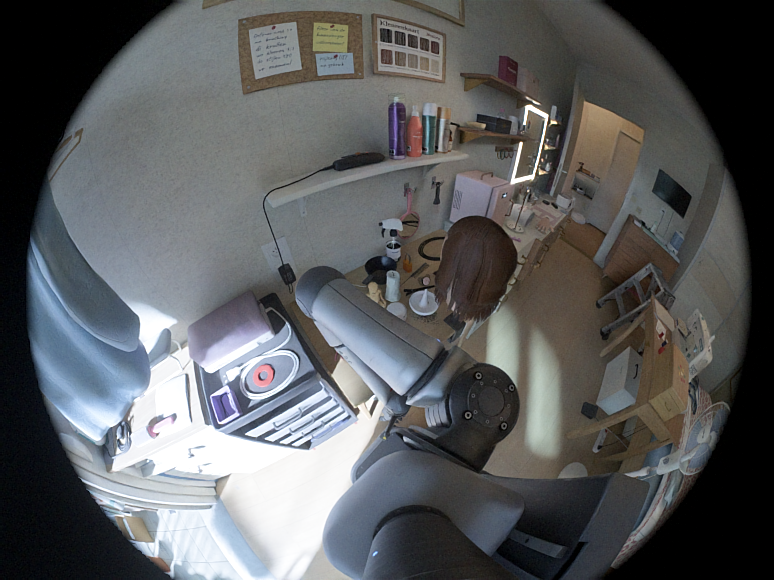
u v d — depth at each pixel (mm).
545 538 63
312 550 529
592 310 1612
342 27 269
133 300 346
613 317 1524
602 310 1600
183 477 495
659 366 423
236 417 421
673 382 272
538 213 1328
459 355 234
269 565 365
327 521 121
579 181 2751
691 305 675
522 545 75
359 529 105
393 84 493
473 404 197
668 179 706
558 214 1359
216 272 531
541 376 1249
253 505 678
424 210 975
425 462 151
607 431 802
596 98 994
